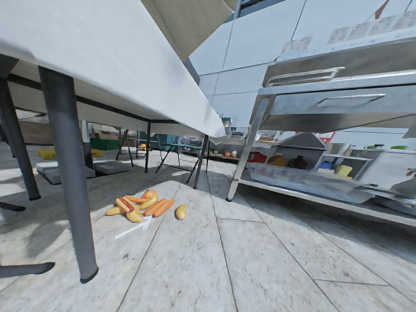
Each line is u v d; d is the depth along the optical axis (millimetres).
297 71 706
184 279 254
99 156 1393
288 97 428
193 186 777
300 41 594
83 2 97
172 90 228
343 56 569
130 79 149
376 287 286
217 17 915
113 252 293
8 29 61
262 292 248
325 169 1661
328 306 238
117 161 1293
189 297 225
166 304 212
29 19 85
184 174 1097
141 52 152
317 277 293
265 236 415
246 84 2367
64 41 98
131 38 137
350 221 596
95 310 194
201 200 625
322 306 236
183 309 208
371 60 571
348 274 311
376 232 526
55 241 303
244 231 427
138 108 570
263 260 321
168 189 714
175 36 1155
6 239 292
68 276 234
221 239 377
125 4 122
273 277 280
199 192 726
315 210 673
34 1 83
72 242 306
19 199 451
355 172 1565
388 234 522
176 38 1173
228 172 1435
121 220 406
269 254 343
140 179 825
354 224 572
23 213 383
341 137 1875
